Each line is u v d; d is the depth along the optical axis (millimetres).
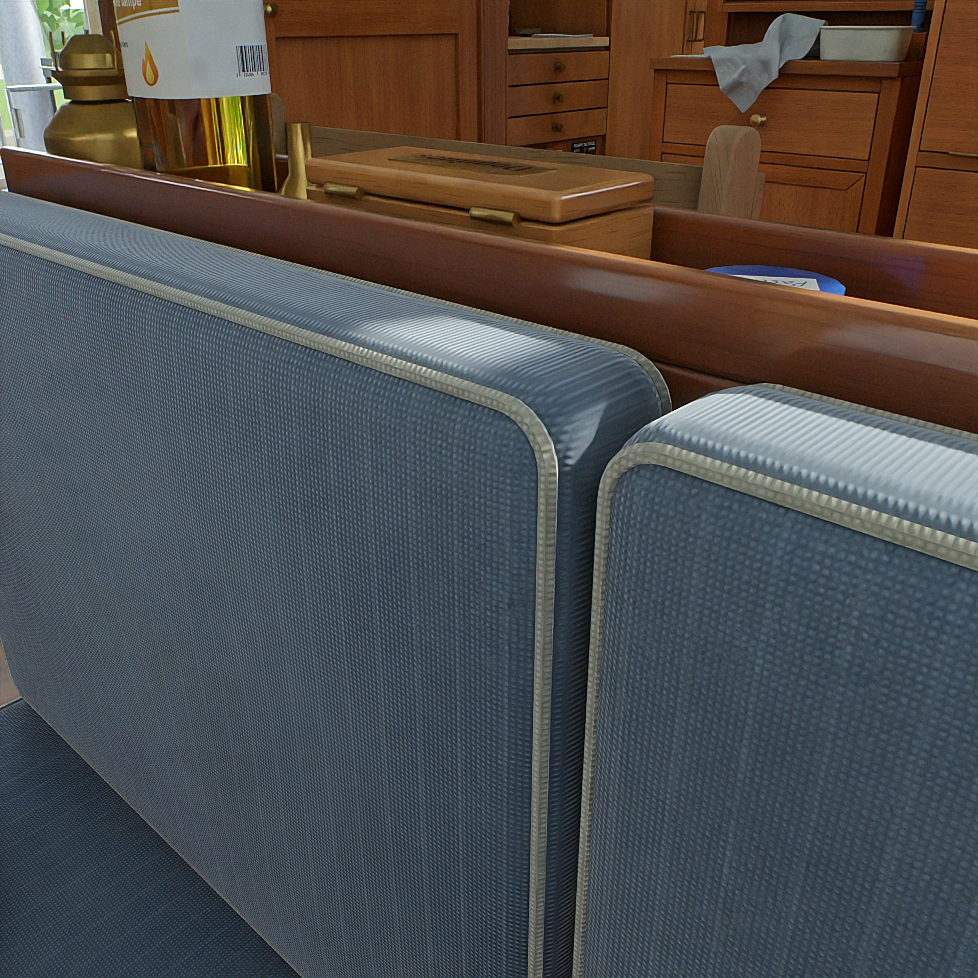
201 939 617
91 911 637
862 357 296
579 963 374
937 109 1690
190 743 565
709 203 475
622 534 280
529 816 365
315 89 2472
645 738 297
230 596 459
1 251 535
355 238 444
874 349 293
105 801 727
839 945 267
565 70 3221
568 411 301
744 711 265
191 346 414
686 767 288
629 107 3549
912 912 247
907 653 226
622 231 420
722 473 252
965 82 1646
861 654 234
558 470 301
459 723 367
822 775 253
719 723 273
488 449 307
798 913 275
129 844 689
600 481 283
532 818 363
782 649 250
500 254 386
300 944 553
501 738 354
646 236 435
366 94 2595
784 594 245
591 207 398
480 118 2939
